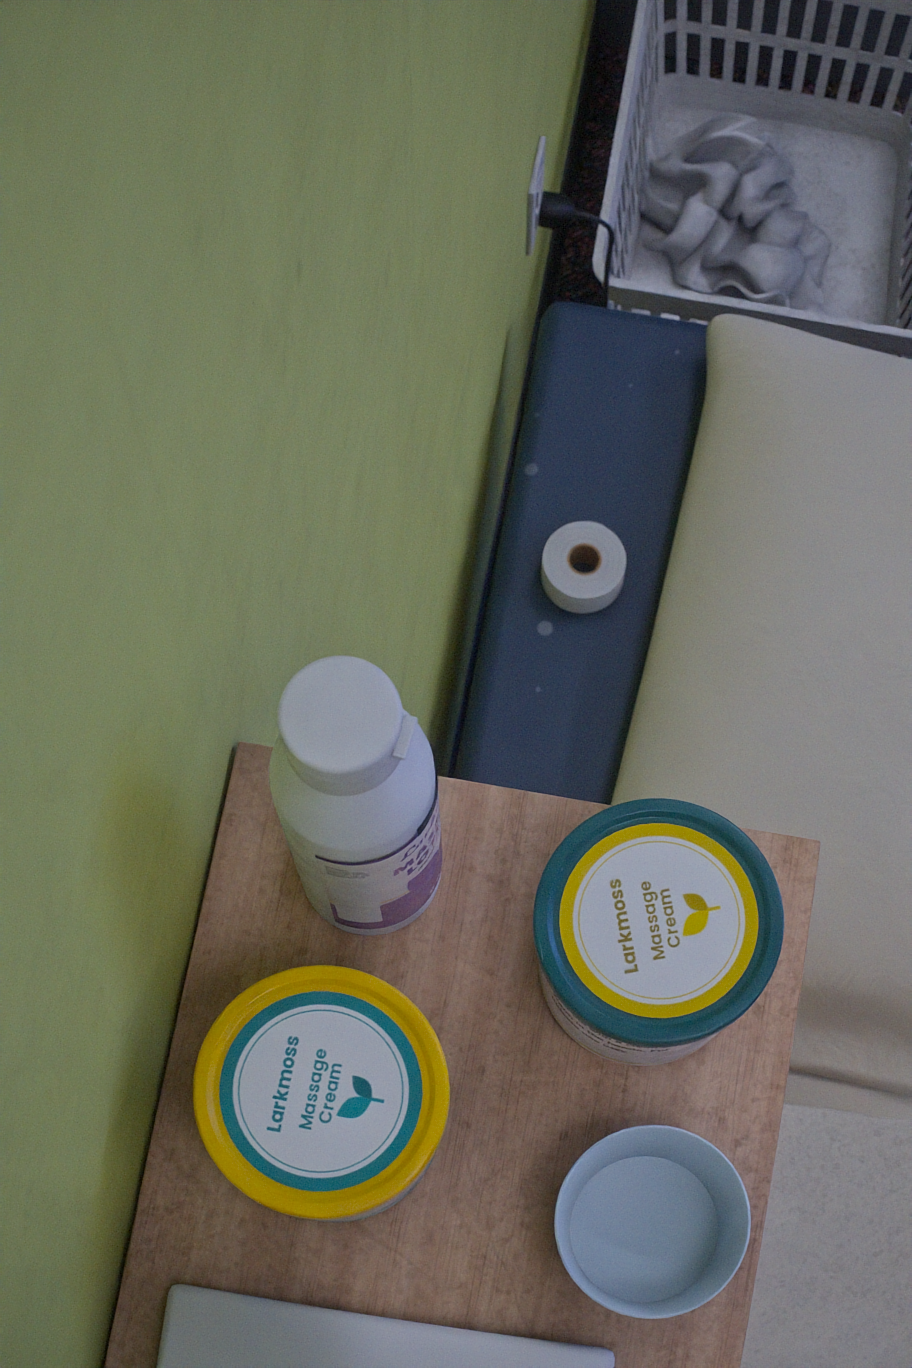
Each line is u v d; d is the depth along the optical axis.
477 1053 0.757
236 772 0.797
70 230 0.462
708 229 2.351
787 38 2.334
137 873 0.662
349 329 0.919
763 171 2.400
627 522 1.787
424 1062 0.680
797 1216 1.196
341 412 0.939
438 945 0.772
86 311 0.489
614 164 2.104
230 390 0.680
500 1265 0.729
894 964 1.555
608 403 1.828
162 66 0.513
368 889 0.697
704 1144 0.705
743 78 2.503
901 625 1.613
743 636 1.627
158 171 0.531
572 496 1.796
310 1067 0.679
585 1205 0.735
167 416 0.595
